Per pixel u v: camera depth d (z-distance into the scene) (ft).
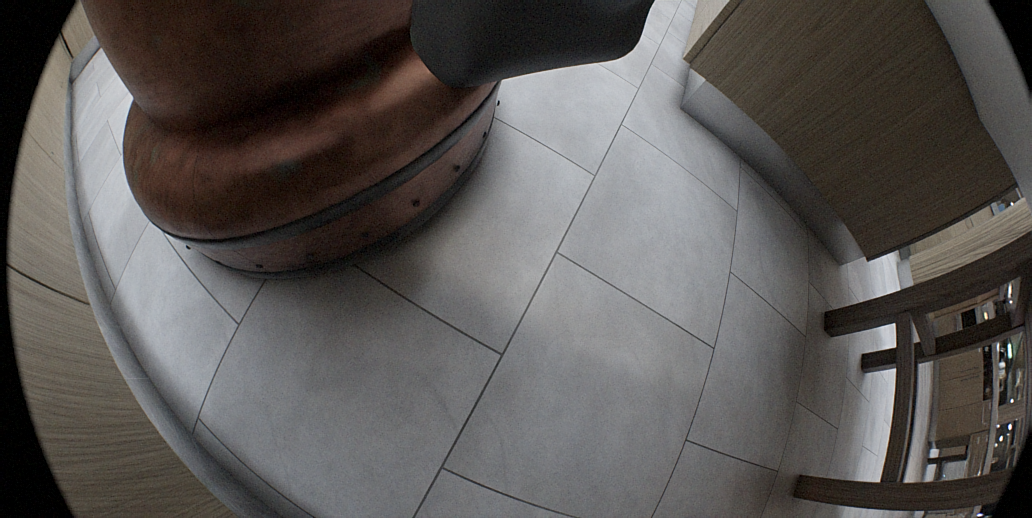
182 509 0.235
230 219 0.507
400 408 0.968
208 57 0.292
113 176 0.671
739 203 1.813
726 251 1.625
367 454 0.878
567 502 0.997
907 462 0.859
